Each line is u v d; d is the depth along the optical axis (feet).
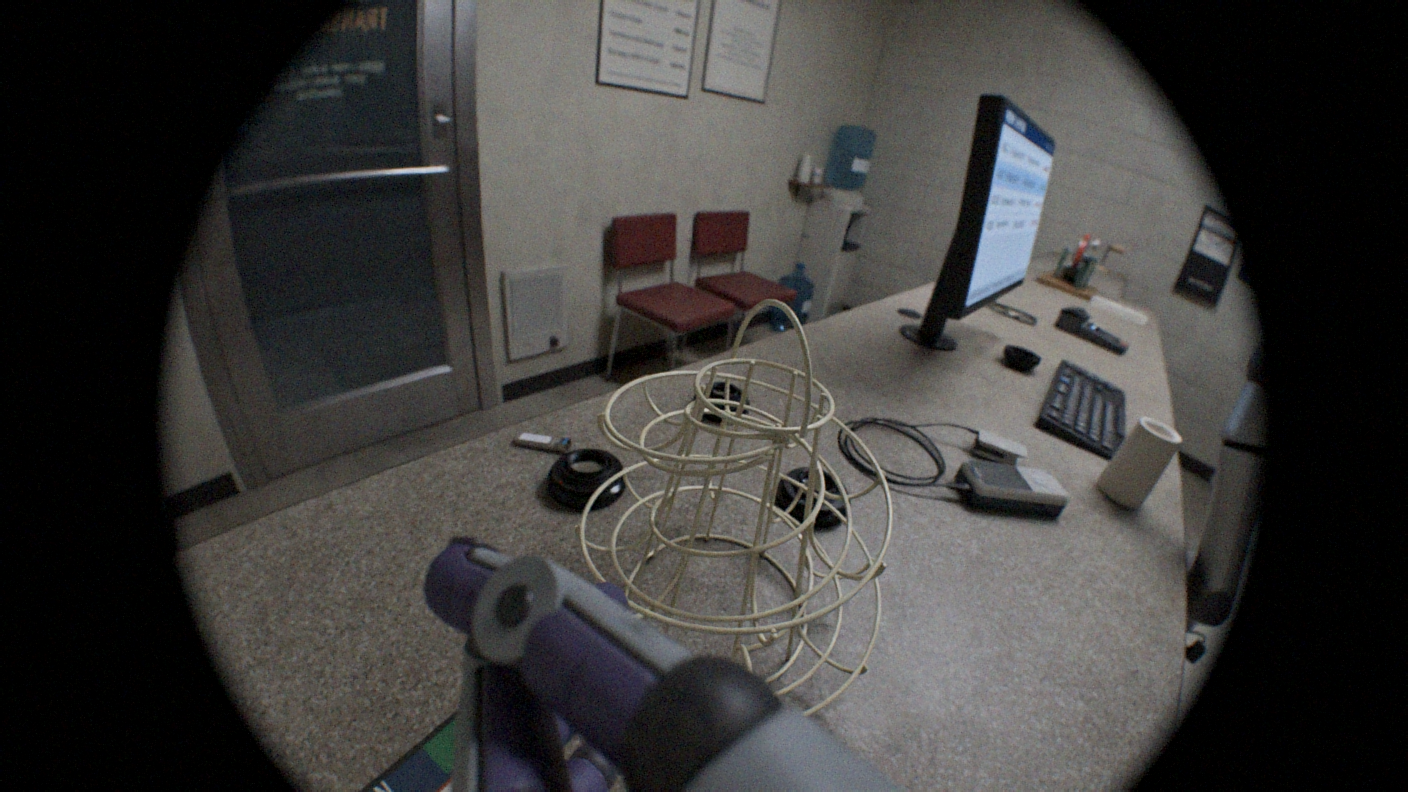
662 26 6.272
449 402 6.651
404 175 4.781
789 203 10.402
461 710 0.270
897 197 11.188
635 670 0.220
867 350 2.869
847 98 10.168
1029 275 6.165
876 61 10.301
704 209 8.619
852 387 2.413
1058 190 8.926
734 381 2.287
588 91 6.027
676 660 0.226
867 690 1.079
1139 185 7.906
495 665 0.299
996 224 2.281
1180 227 7.638
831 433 2.014
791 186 10.176
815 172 10.066
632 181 7.227
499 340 6.812
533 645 0.242
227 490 4.810
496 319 6.628
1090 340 3.880
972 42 8.952
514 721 0.245
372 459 5.847
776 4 7.481
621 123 6.614
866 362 2.711
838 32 8.934
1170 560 1.594
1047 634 1.266
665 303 7.431
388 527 1.267
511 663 0.248
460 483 1.457
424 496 1.387
